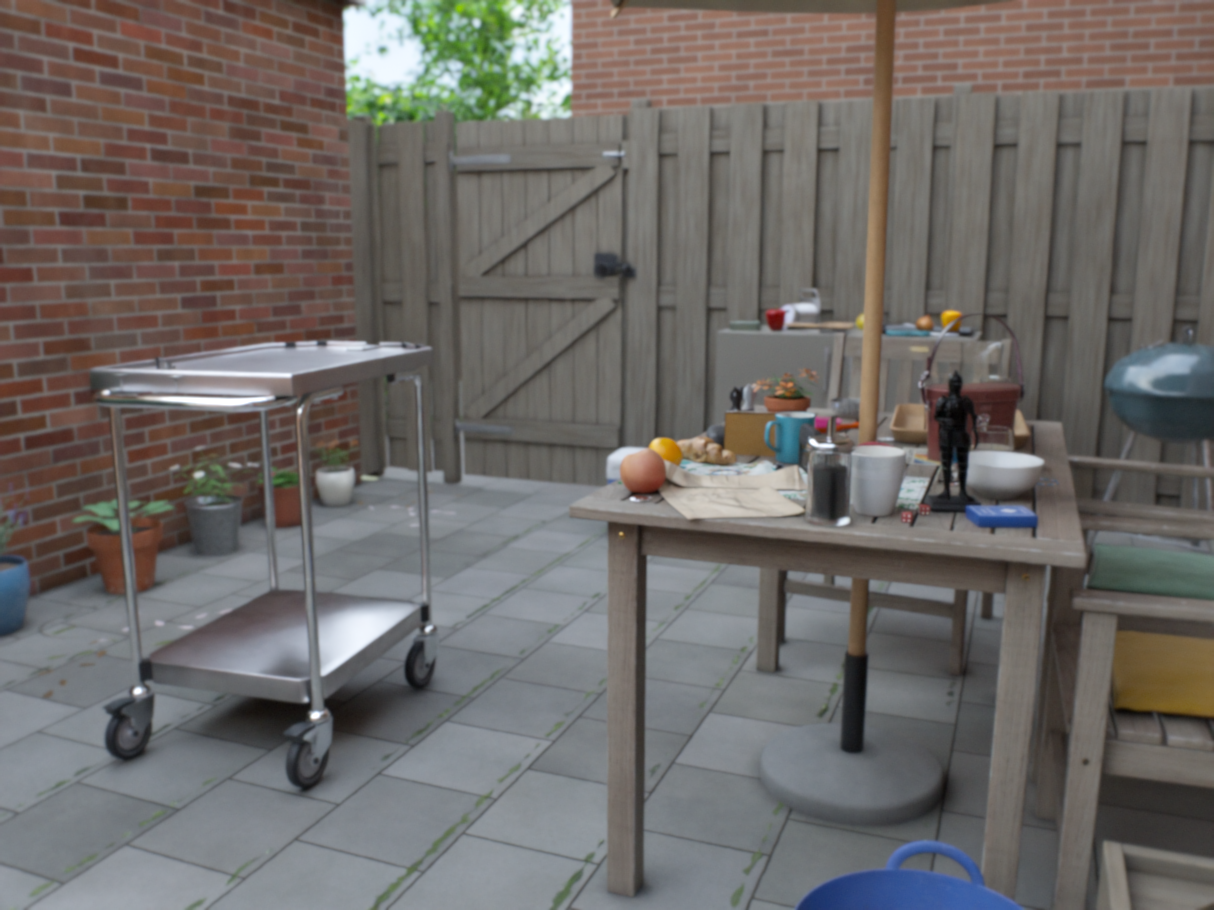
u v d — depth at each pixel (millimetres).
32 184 3464
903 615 3434
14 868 1980
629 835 1892
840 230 4464
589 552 4161
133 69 3819
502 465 5282
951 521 1668
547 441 5146
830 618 3406
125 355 3893
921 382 2127
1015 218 4203
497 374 5204
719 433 2249
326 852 2055
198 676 2394
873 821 2157
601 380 5006
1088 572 2673
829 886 1548
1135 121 3998
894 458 1664
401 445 5499
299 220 4773
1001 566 1588
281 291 4694
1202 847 2061
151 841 2084
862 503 1695
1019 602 1571
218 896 1906
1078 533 1590
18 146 3402
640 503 1781
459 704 2747
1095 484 4279
